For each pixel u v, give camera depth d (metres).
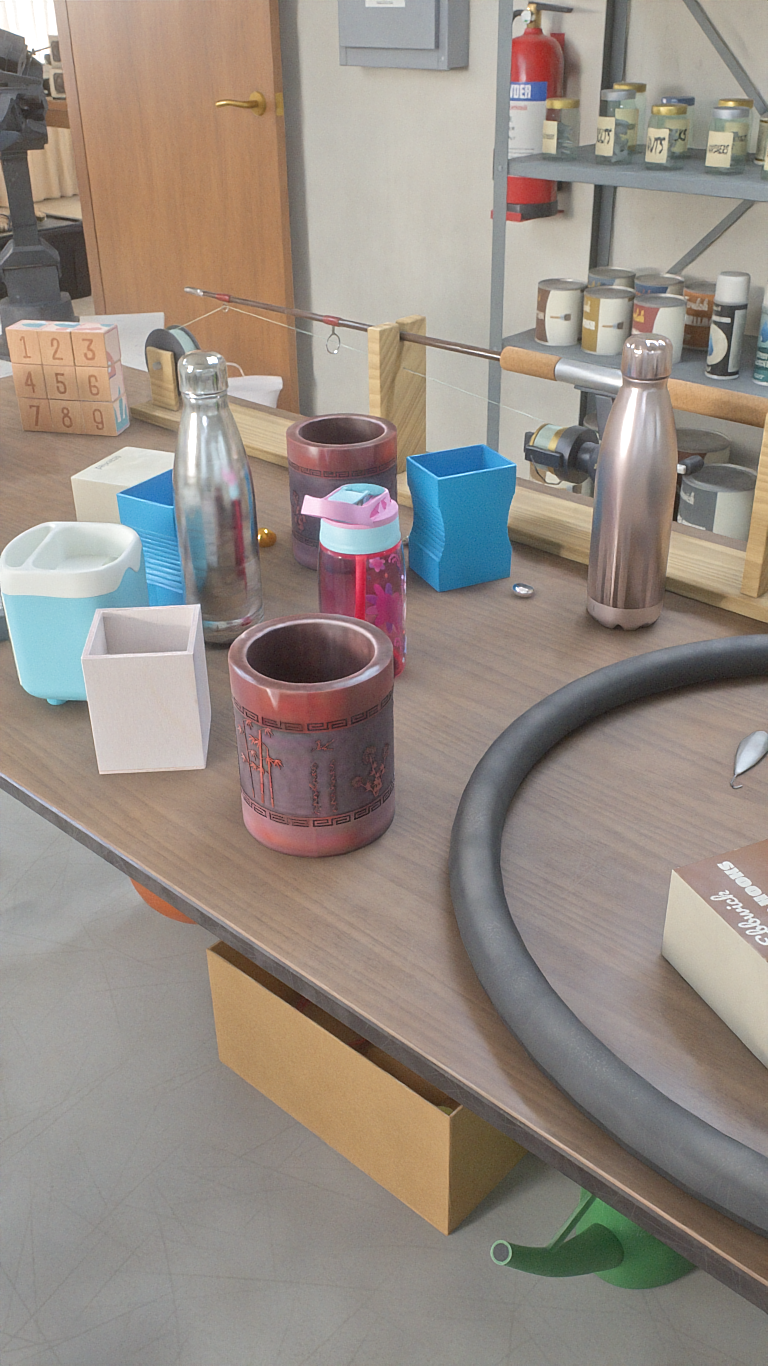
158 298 3.990
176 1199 1.449
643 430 1.009
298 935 0.761
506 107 2.494
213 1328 1.309
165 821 0.866
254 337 3.746
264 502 1.391
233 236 3.637
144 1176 1.477
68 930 1.862
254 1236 1.404
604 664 1.053
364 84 3.246
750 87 2.554
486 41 2.951
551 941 0.753
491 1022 0.695
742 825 0.852
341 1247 1.390
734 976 0.672
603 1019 0.696
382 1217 1.423
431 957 0.742
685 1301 1.327
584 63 2.802
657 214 2.823
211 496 1.013
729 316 2.404
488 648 1.081
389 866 0.819
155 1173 1.481
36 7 7.591
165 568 1.121
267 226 3.525
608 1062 0.626
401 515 1.351
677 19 2.620
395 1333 1.301
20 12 7.530
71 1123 1.547
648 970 0.729
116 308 4.165
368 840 0.837
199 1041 1.664
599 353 2.637
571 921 0.768
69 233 5.397
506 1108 0.643
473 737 0.955
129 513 1.104
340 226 3.496
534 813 0.868
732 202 2.692
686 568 1.182
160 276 3.940
